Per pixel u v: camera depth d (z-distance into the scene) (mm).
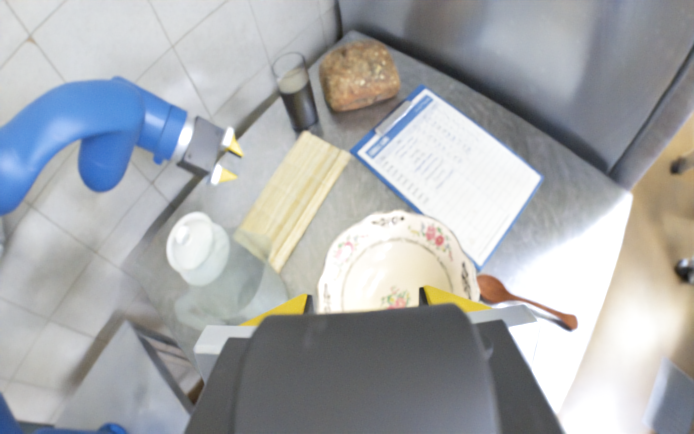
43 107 251
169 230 631
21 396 537
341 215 602
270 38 782
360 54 658
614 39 418
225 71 724
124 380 564
